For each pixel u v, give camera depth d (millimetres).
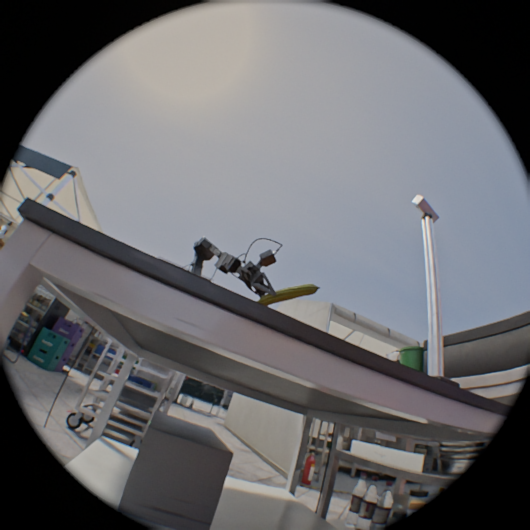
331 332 5961
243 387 1320
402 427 797
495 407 393
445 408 357
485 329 799
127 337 830
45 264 236
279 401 1358
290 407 1366
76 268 248
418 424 747
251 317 292
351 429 6066
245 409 4686
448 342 930
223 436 4099
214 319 283
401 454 948
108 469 706
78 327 3879
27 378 2131
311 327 314
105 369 5591
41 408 1539
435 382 356
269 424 3393
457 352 873
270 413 3529
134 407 1721
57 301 3719
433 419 340
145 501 502
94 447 844
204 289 282
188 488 552
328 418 1193
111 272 261
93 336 5633
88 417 1827
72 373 4304
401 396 335
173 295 276
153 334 654
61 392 2419
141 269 265
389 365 336
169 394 7318
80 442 1344
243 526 645
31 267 237
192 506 535
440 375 381
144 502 500
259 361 283
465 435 584
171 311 269
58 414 1650
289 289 673
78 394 2770
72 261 249
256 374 719
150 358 1209
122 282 261
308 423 1365
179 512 518
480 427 371
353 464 3503
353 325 3224
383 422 883
